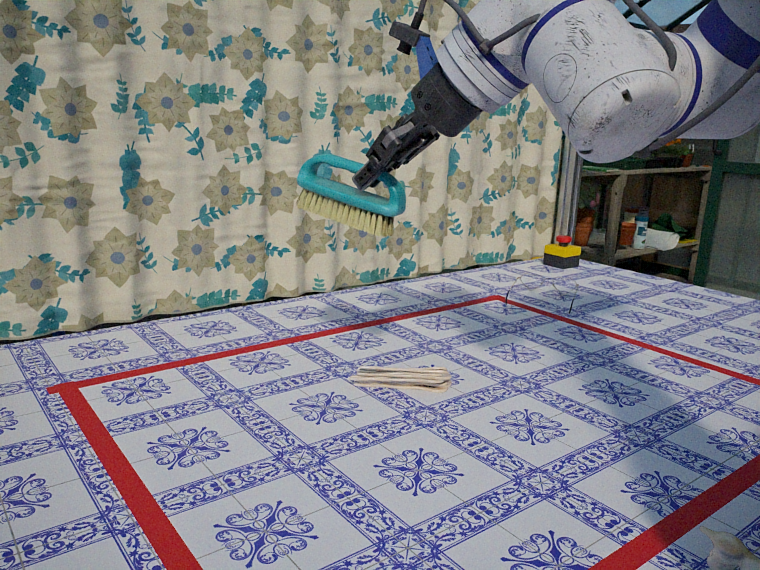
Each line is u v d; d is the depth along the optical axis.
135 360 0.972
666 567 0.560
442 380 0.888
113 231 1.098
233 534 0.582
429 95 0.702
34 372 0.915
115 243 1.103
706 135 0.656
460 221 1.608
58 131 1.004
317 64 1.262
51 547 0.556
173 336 1.080
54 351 0.996
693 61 0.587
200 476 0.672
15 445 0.719
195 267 1.200
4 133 0.962
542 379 0.958
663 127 0.585
